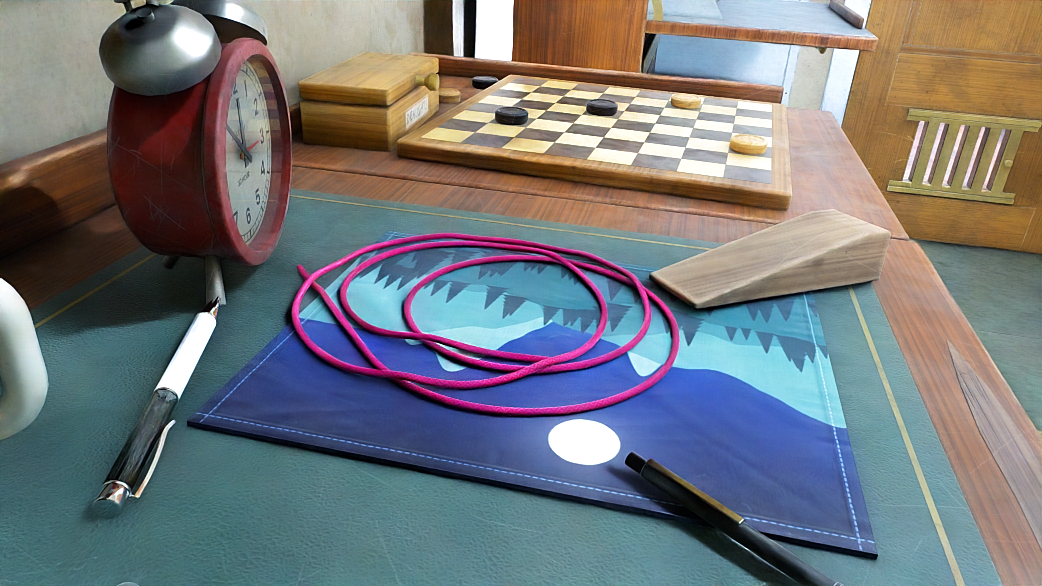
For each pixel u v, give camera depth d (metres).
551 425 0.295
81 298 0.371
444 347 0.342
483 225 0.481
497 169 0.581
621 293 0.400
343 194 0.521
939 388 0.338
